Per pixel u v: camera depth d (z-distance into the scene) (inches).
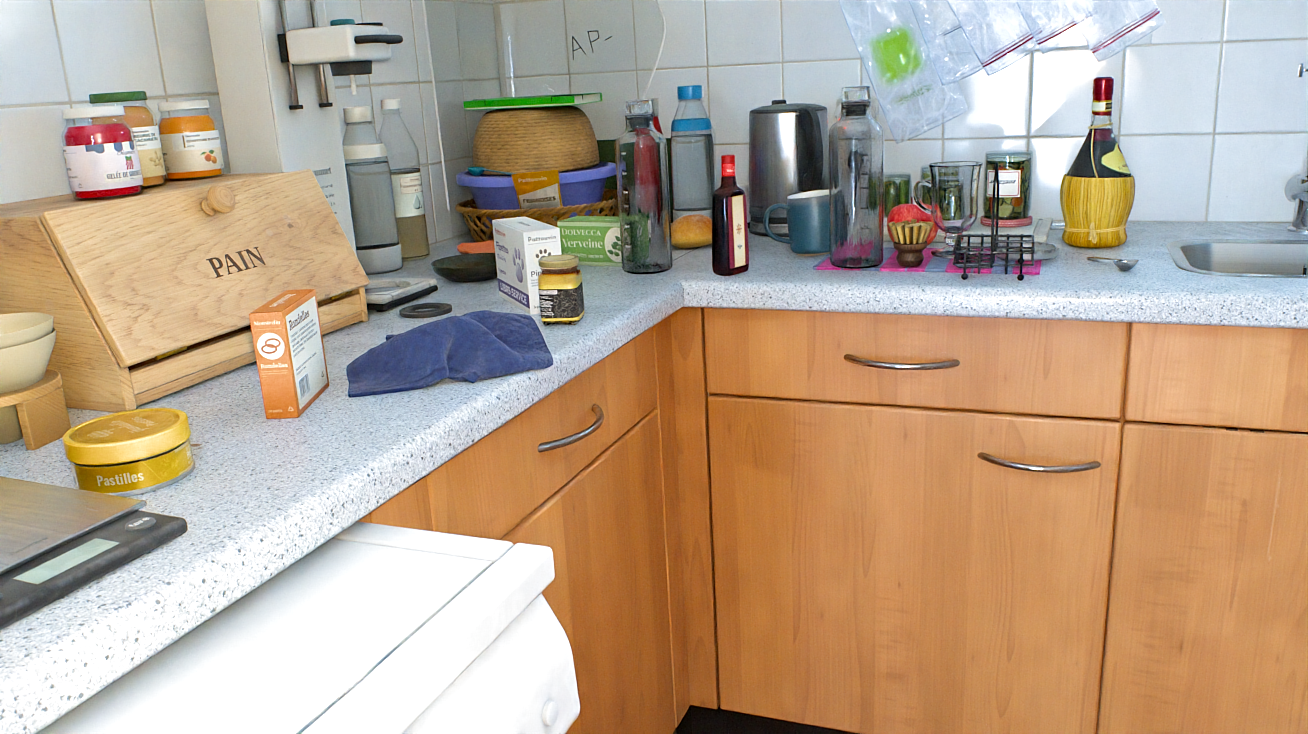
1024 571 58.74
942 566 60.48
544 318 50.60
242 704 24.08
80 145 43.39
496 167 75.97
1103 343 53.74
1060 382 55.10
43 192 48.25
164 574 26.41
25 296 40.51
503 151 75.34
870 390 59.09
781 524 63.55
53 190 48.74
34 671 22.41
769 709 67.67
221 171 53.27
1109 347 53.69
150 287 41.71
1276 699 55.53
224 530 28.93
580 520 51.75
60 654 23.03
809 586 64.05
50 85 48.26
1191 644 56.40
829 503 61.99
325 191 58.90
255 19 53.58
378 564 30.90
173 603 25.87
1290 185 65.56
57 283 39.62
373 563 30.98
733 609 66.52
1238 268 63.29
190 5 55.82
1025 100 72.77
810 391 60.44
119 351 39.47
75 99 49.56
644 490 59.75
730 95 80.35
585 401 51.56
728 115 80.85
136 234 42.08
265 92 54.63
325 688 24.58
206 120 51.91
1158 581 56.12
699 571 66.65
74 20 49.23
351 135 69.29
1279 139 67.68
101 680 23.92
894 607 62.34
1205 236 65.40
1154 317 51.20
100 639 23.91
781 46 77.93
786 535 63.64
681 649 67.46
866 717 65.18
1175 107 69.41
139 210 42.66
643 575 60.32
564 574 50.35
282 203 50.06
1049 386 55.37
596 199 77.11
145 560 27.27
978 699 62.01
